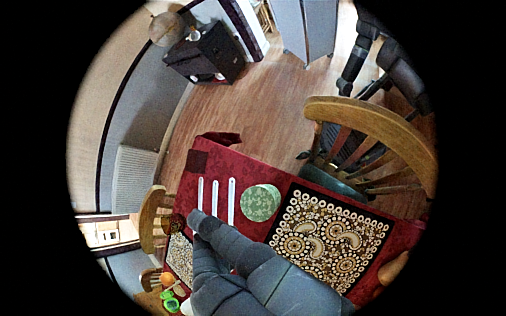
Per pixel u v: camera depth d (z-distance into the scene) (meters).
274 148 1.114
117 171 1.036
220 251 0.057
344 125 0.265
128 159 1.149
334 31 0.683
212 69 1.119
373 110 0.179
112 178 1.059
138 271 1.130
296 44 0.904
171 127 1.686
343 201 0.258
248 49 1.159
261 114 1.212
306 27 0.626
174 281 0.401
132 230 2.127
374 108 0.177
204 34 0.795
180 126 1.677
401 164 0.651
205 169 0.424
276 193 0.285
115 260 0.988
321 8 0.474
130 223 2.194
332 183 0.494
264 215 0.247
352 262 0.208
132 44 0.712
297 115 1.078
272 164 1.099
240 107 1.319
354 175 0.422
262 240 0.316
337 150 0.370
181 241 0.424
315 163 0.573
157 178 1.723
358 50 0.304
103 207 0.950
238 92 1.367
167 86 1.380
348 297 0.177
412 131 0.133
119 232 2.706
